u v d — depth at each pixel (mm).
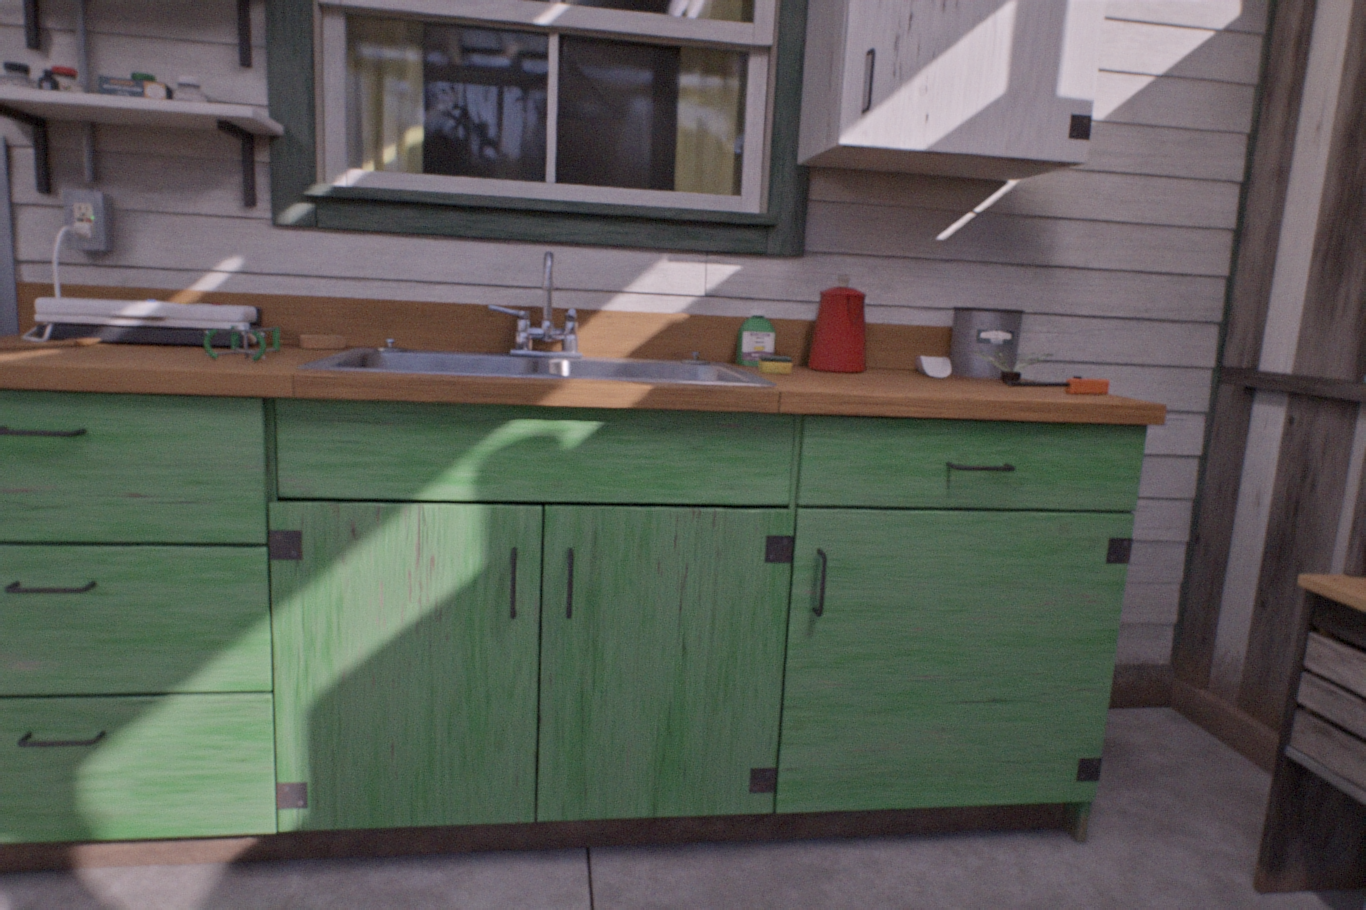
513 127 5011
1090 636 1738
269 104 1914
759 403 1536
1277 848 1694
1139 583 2452
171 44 1883
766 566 1615
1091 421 1633
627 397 1501
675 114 5126
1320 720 1594
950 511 1651
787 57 2053
